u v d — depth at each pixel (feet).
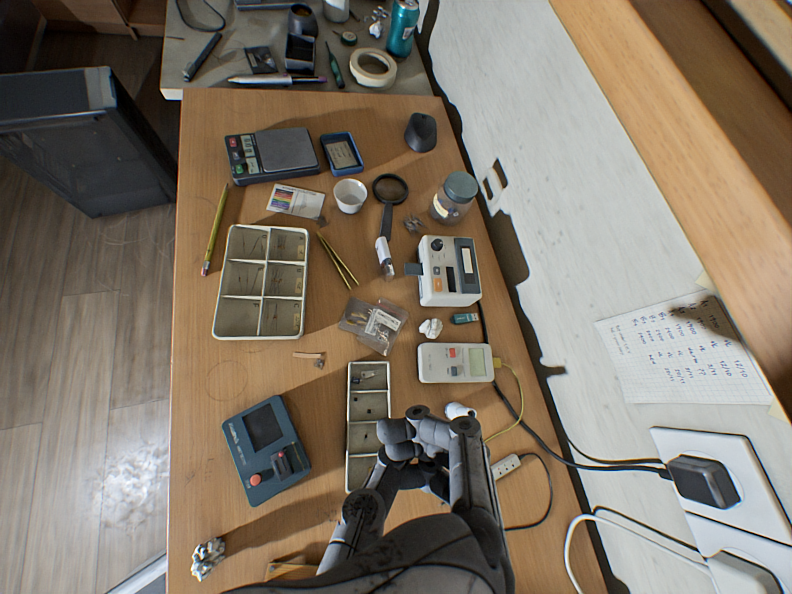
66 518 2.760
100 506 2.840
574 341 1.357
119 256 3.678
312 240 1.571
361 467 1.239
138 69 4.725
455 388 1.448
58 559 2.653
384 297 1.540
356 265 1.572
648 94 0.313
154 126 4.419
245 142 1.623
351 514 0.443
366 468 1.241
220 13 2.127
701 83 0.287
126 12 4.670
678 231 0.900
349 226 1.646
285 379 1.311
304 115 1.861
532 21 1.335
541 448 1.429
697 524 0.926
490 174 1.821
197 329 1.309
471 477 0.376
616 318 1.135
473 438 0.447
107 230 3.758
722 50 0.328
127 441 3.060
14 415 2.943
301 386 1.314
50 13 4.332
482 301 1.648
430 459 0.538
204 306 1.349
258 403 1.196
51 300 3.362
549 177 1.369
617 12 0.330
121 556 2.748
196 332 1.304
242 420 1.162
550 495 1.362
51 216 3.679
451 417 1.335
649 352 1.031
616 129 1.040
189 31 2.006
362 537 0.413
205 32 2.032
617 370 1.161
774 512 0.745
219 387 1.248
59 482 2.839
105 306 3.454
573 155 1.227
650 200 0.965
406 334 1.494
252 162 1.587
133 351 3.354
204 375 1.253
